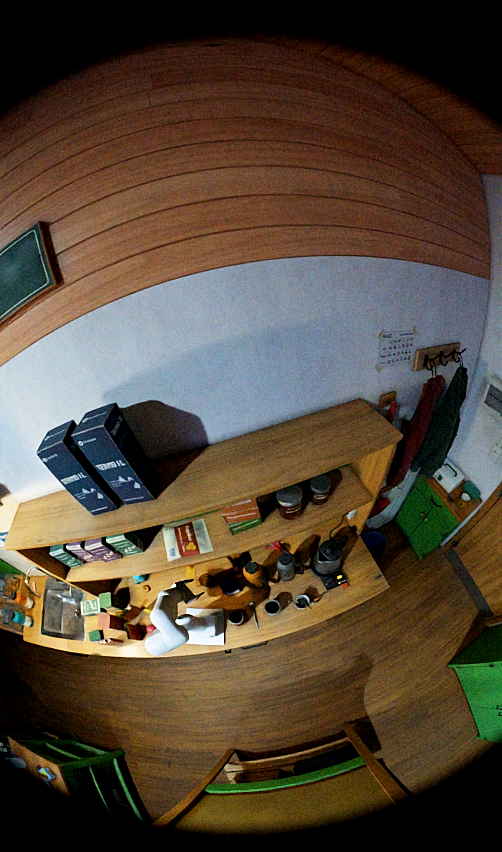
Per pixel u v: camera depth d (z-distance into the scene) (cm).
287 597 98.2
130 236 37.8
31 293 35.4
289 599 97.2
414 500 155.0
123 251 39.6
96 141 16.0
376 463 82.2
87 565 85.1
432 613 113.6
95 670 112.3
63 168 18.1
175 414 70.2
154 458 78.1
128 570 82.8
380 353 74.5
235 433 80.4
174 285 48.5
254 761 40.7
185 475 70.8
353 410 79.5
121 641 82.8
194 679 115.5
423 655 88.2
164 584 112.7
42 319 41.8
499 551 84.8
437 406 104.7
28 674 81.0
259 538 87.7
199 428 75.5
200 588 109.2
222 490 63.9
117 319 49.4
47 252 31.4
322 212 42.2
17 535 58.3
